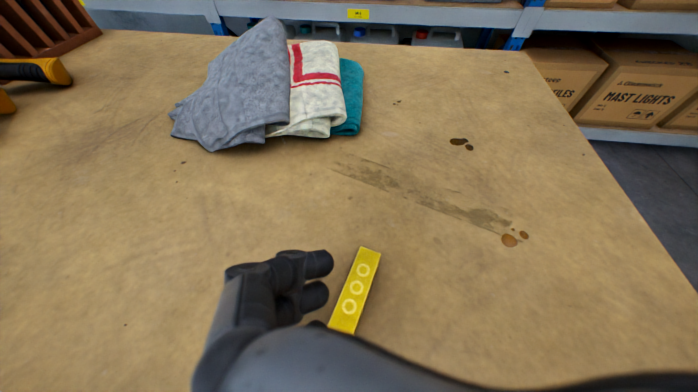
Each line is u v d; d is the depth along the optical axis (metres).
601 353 0.160
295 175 0.260
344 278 0.192
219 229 0.220
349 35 1.836
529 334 0.167
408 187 0.248
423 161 0.272
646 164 1.523
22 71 0.339
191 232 0.218
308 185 0.251
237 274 0.088
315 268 0.119
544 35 1.520
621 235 0.213
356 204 0.236
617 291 0.184
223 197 0.242
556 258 0.201
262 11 1.257
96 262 0.202
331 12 1.215
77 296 0.185
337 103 0.276
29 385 0.153
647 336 0.166
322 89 0.285
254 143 0.293
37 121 0.323
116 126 0.315
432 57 0.433
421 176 0.258
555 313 0.175
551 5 1.110
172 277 0.193
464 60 0.425
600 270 0.194
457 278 0.191
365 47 0.462
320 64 0.306
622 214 0.227
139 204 0.238
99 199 0.242
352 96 0.318
